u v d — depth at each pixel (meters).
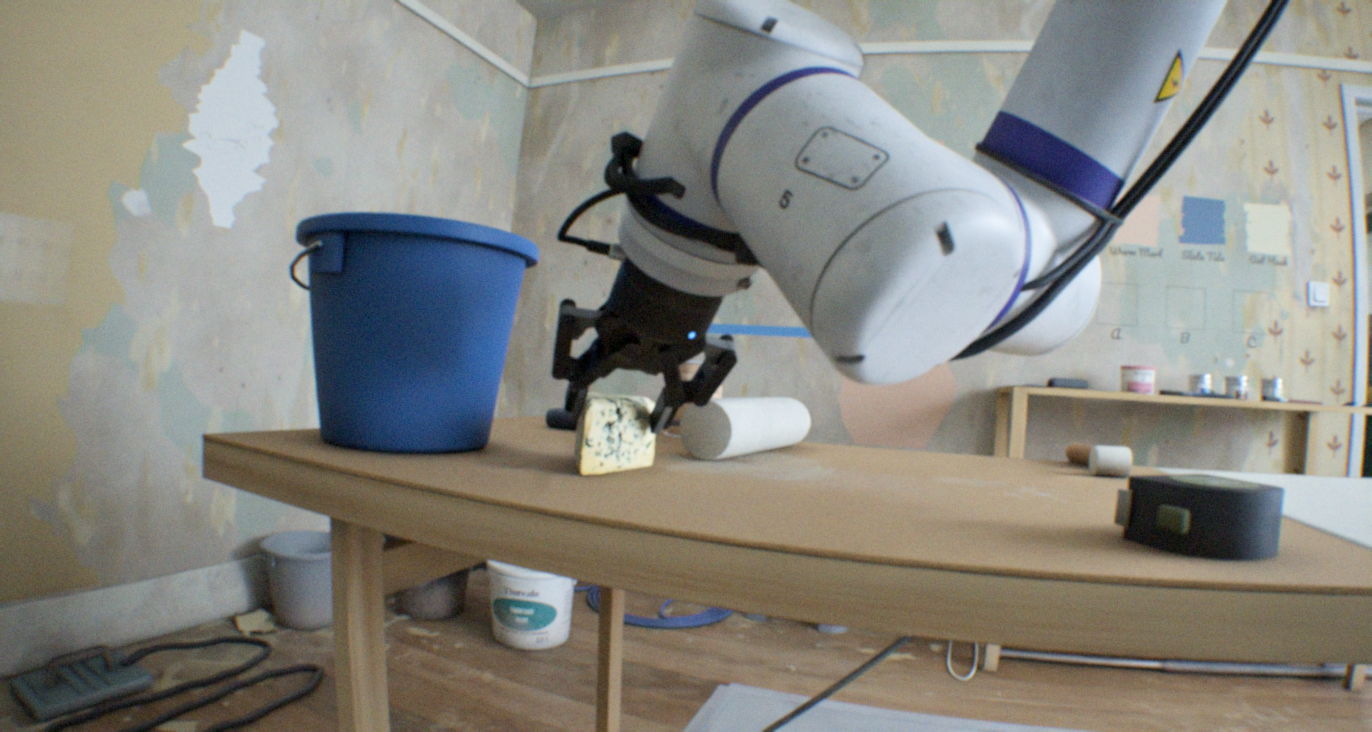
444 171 2.507
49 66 1.096
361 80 2.042
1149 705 1.474
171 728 1.058
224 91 1.560
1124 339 2.125
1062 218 0.326
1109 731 1.364
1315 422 1.824
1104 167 0.312
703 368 0.526
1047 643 0.284
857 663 1.833
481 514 0.389
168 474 1.492
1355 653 0.231
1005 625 0.291
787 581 0.327
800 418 0.782
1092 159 0.310
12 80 1.024
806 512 0.412
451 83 2.481
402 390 0.510
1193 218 2.044
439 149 2.465
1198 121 0.296
